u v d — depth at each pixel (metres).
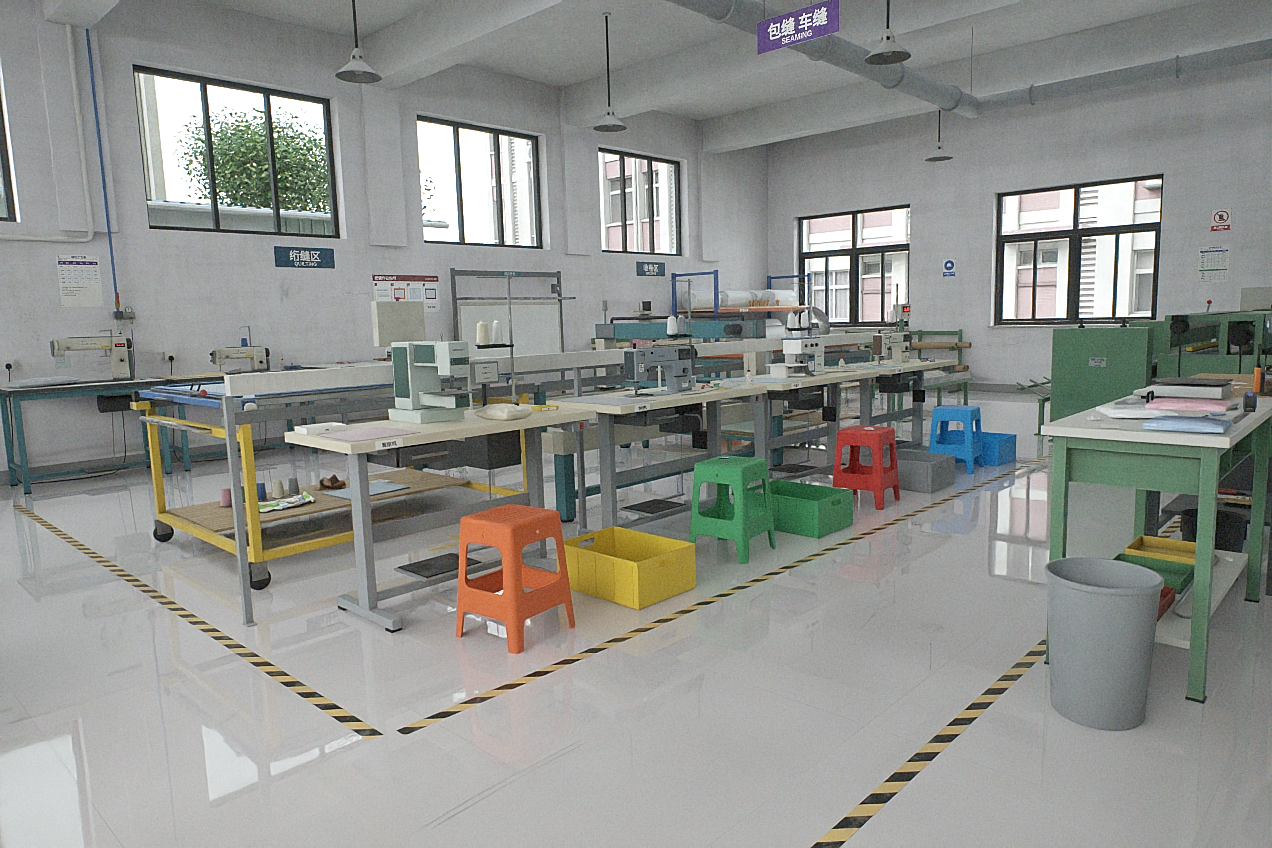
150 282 7.144
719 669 2.764
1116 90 10.073
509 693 2.630
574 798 2.044
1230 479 4.128
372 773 2.184
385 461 3.154
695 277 12.451
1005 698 2.502
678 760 2.205
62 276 6.678
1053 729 2.311
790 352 5.440
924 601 3.352
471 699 2.594
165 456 6.779
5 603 3.649
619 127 8.085
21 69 6.399
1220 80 9.364
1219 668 2.665
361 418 8.659
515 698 2.594
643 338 6.838
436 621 3.281
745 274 13.357
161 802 2.077
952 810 1.952
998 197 11.297
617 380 5.302
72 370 6.773
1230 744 2.207
